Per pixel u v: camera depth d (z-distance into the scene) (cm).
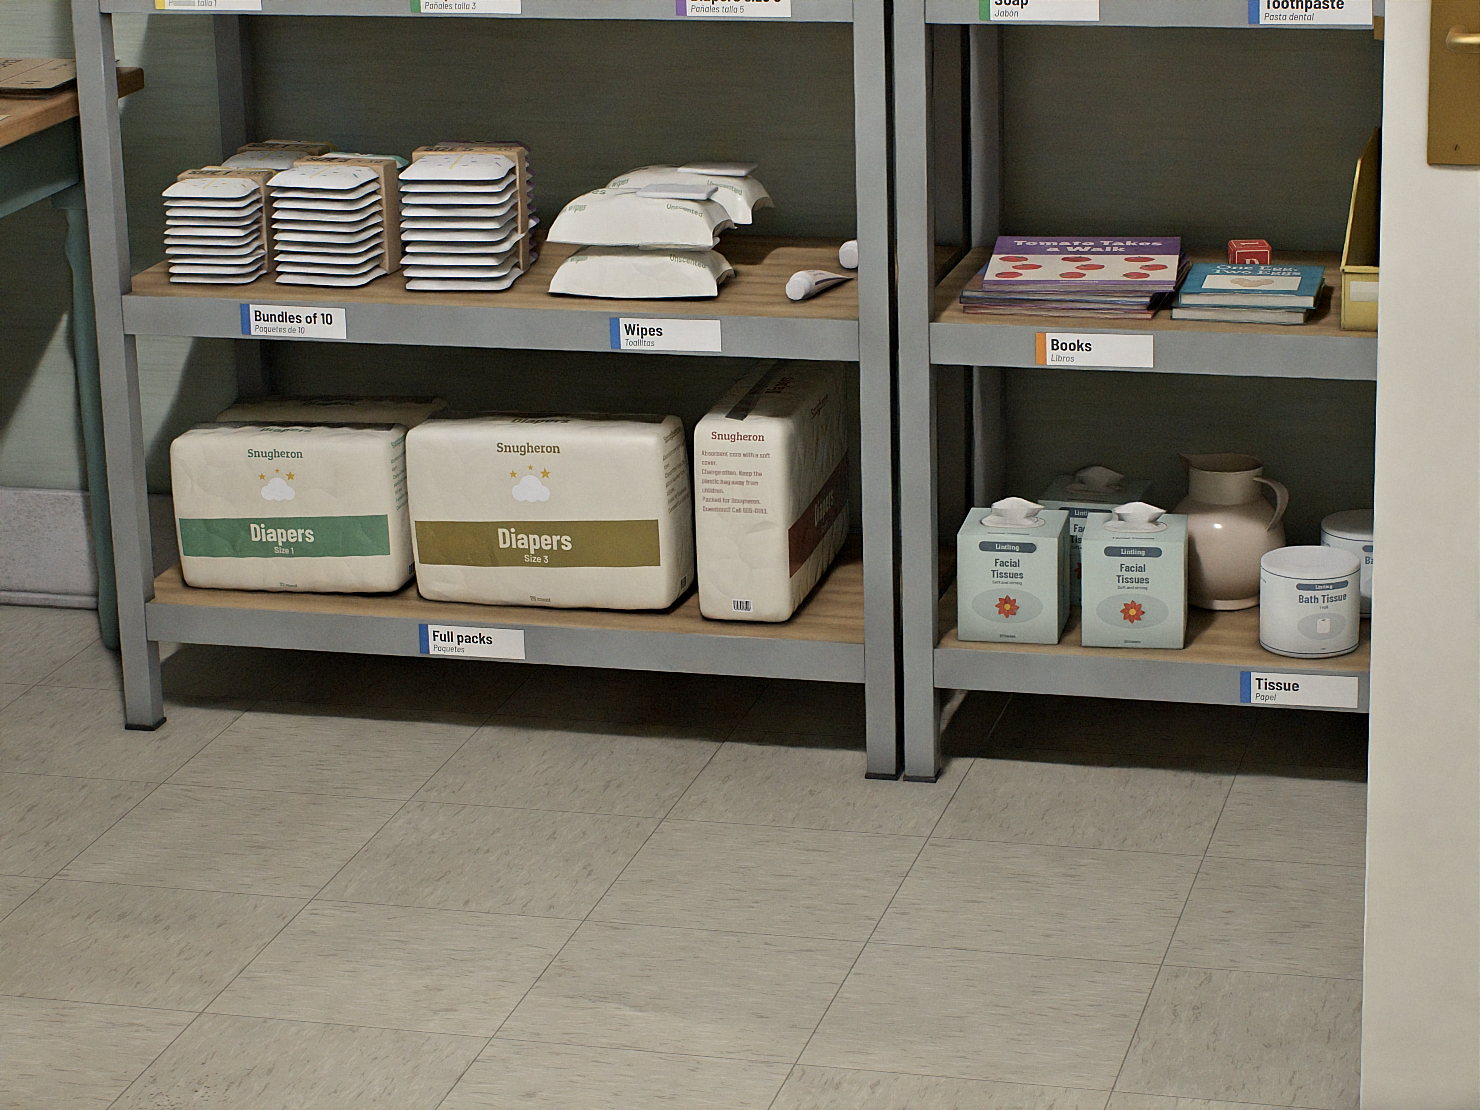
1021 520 426.3
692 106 462.0
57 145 458.0
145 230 486.0
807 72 457.0
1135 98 447.4
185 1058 360.4
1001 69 446.5
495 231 434.0
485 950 384.3
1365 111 440.8
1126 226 452.2
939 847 408.8
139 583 447.6
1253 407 454.5
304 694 464.6
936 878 400.1
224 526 450.2
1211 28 442.7
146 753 445.2
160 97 480.1
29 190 451.1
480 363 479.1
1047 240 436.9
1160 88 446.3
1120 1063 353.6
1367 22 391.2
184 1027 367.5
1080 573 437.0
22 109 440.5
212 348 488.3
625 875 403.3
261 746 446.5
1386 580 324.0
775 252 451.6
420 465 441.7
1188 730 443.1
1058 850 406.9
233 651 482.0
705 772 433.7
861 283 413.5
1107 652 421.4
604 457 433.9
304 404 461.3
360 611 443.8
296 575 449.6
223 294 437.5
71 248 468.1
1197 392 455.8
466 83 468.8
